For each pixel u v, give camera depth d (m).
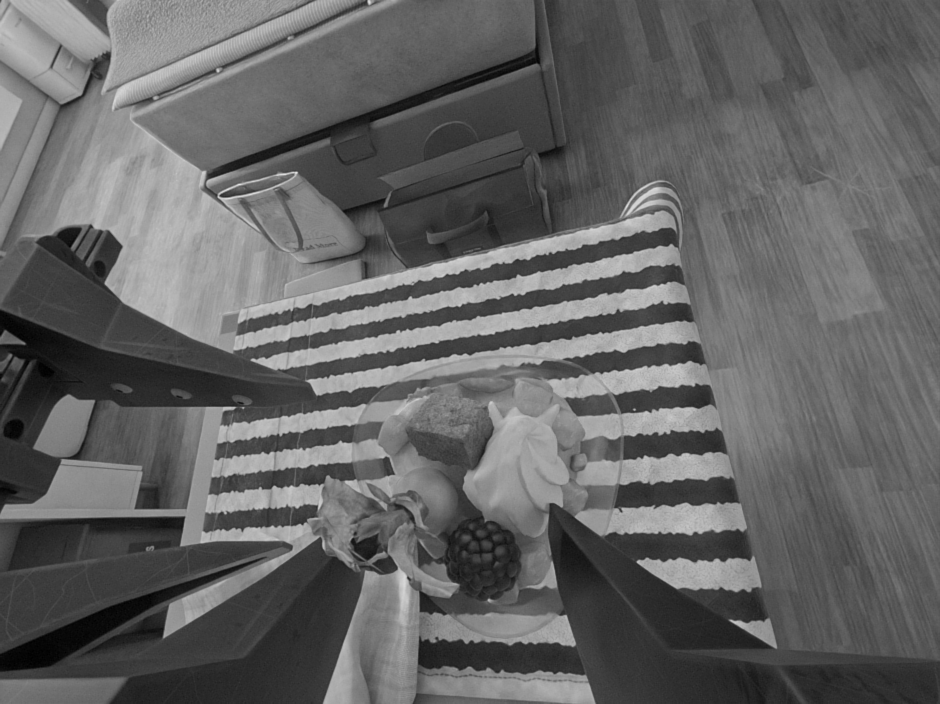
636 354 0.264
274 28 1.088
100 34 2.704
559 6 1.670
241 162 1.460
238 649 0.062
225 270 1.810
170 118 1.269
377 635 0.254
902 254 1.009
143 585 0.095
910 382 0.925
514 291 0.306
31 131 2.817
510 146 1.226
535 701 0.224
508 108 1.259
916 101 1.113
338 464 0.307
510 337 0.296
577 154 1.410
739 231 1.153
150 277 1.971
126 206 2.251
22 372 0.123
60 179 2.614
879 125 1.123
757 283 1.094
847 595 0.847
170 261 1.961
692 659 0.058
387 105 1.300
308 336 0.357
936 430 0.885
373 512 0.095
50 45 2.753
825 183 1.120
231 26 1.147
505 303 0.306
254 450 0.336
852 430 0.930
